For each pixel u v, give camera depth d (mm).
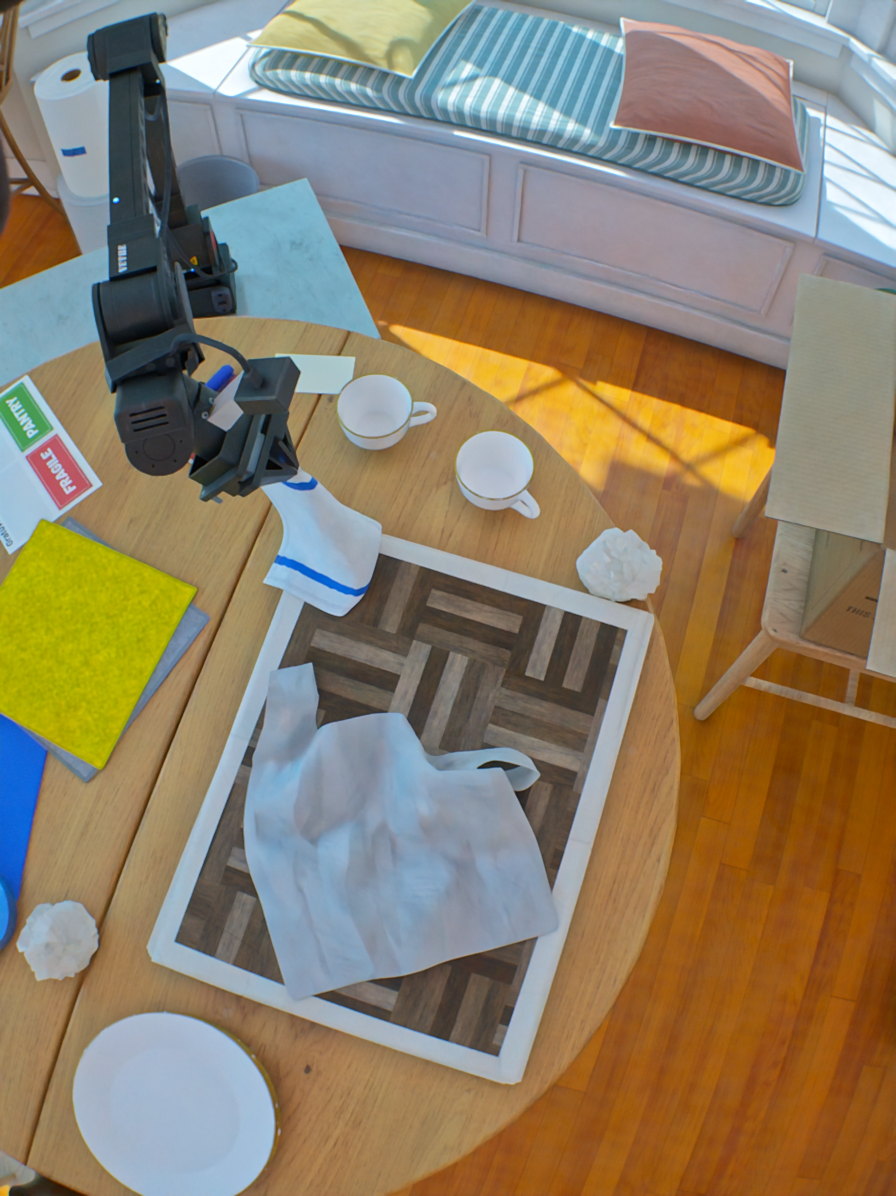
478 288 2192
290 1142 863
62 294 1459
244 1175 812
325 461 1148
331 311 1438
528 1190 1485
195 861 951
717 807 1752
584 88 1781
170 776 1006
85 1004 911
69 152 1793
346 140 1938
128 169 824
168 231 1223
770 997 1615
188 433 778
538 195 1924
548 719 1009
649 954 1651
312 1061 897
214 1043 866
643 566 1039
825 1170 1472
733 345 2110
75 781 1001
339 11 1740
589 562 1051
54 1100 867
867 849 1716
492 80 1790
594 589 1061
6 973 918
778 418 2069
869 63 1706
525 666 1031
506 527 1116
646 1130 1526
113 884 964
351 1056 900
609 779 988
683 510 1981
